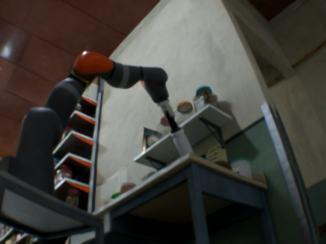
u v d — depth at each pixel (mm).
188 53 2343
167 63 2549
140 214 1403
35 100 4247
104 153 2830
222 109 1779
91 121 3234
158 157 1936
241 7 2846
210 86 1957
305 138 2566
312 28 2938
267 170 1356
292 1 3241
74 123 3269
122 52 3572
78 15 3215
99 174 2742
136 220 1393
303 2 3156
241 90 1712
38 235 1060
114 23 3366
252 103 1604
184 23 2608
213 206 1397
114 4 3161
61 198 2900
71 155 2784
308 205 1187
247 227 1307
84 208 2728
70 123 3263
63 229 1038
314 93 2658
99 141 3038
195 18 2488
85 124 3300
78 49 3609
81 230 992
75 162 2875
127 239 1366
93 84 3616
